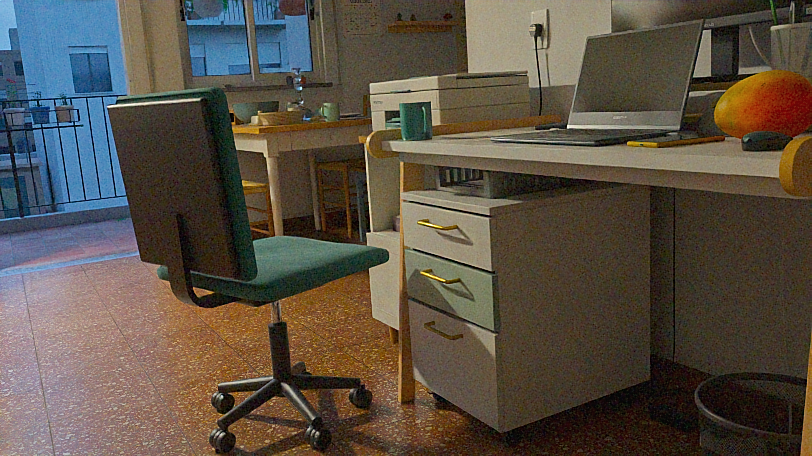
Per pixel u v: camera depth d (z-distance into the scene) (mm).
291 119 3555
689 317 1863
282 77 4670
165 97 1576
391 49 5010
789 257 1598
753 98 1095
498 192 1665
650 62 1452
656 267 1936
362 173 4142
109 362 2466
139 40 4164
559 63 2148
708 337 1820
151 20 4184
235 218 1524
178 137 1530
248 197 4615
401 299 1947
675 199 1848
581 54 2063
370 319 2758
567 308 1694
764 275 1658
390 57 5014
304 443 1787
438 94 1981
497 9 2366
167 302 3196
